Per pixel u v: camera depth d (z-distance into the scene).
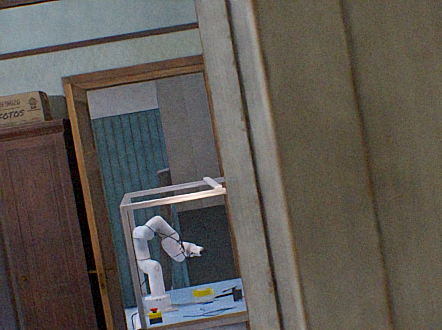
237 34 1.838
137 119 10.468
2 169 6.771
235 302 5.315
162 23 7.346
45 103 7.006
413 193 0.633
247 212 1.851
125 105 10.620
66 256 6.810
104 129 10.462
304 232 0.618
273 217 1.855
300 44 0.615
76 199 6.882
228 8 1.837
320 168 0.619
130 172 10.492
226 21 1.831
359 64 0.625
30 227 6.793
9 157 6.776
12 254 6.800
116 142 10.472
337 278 0.622
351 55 0.624
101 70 7.346
